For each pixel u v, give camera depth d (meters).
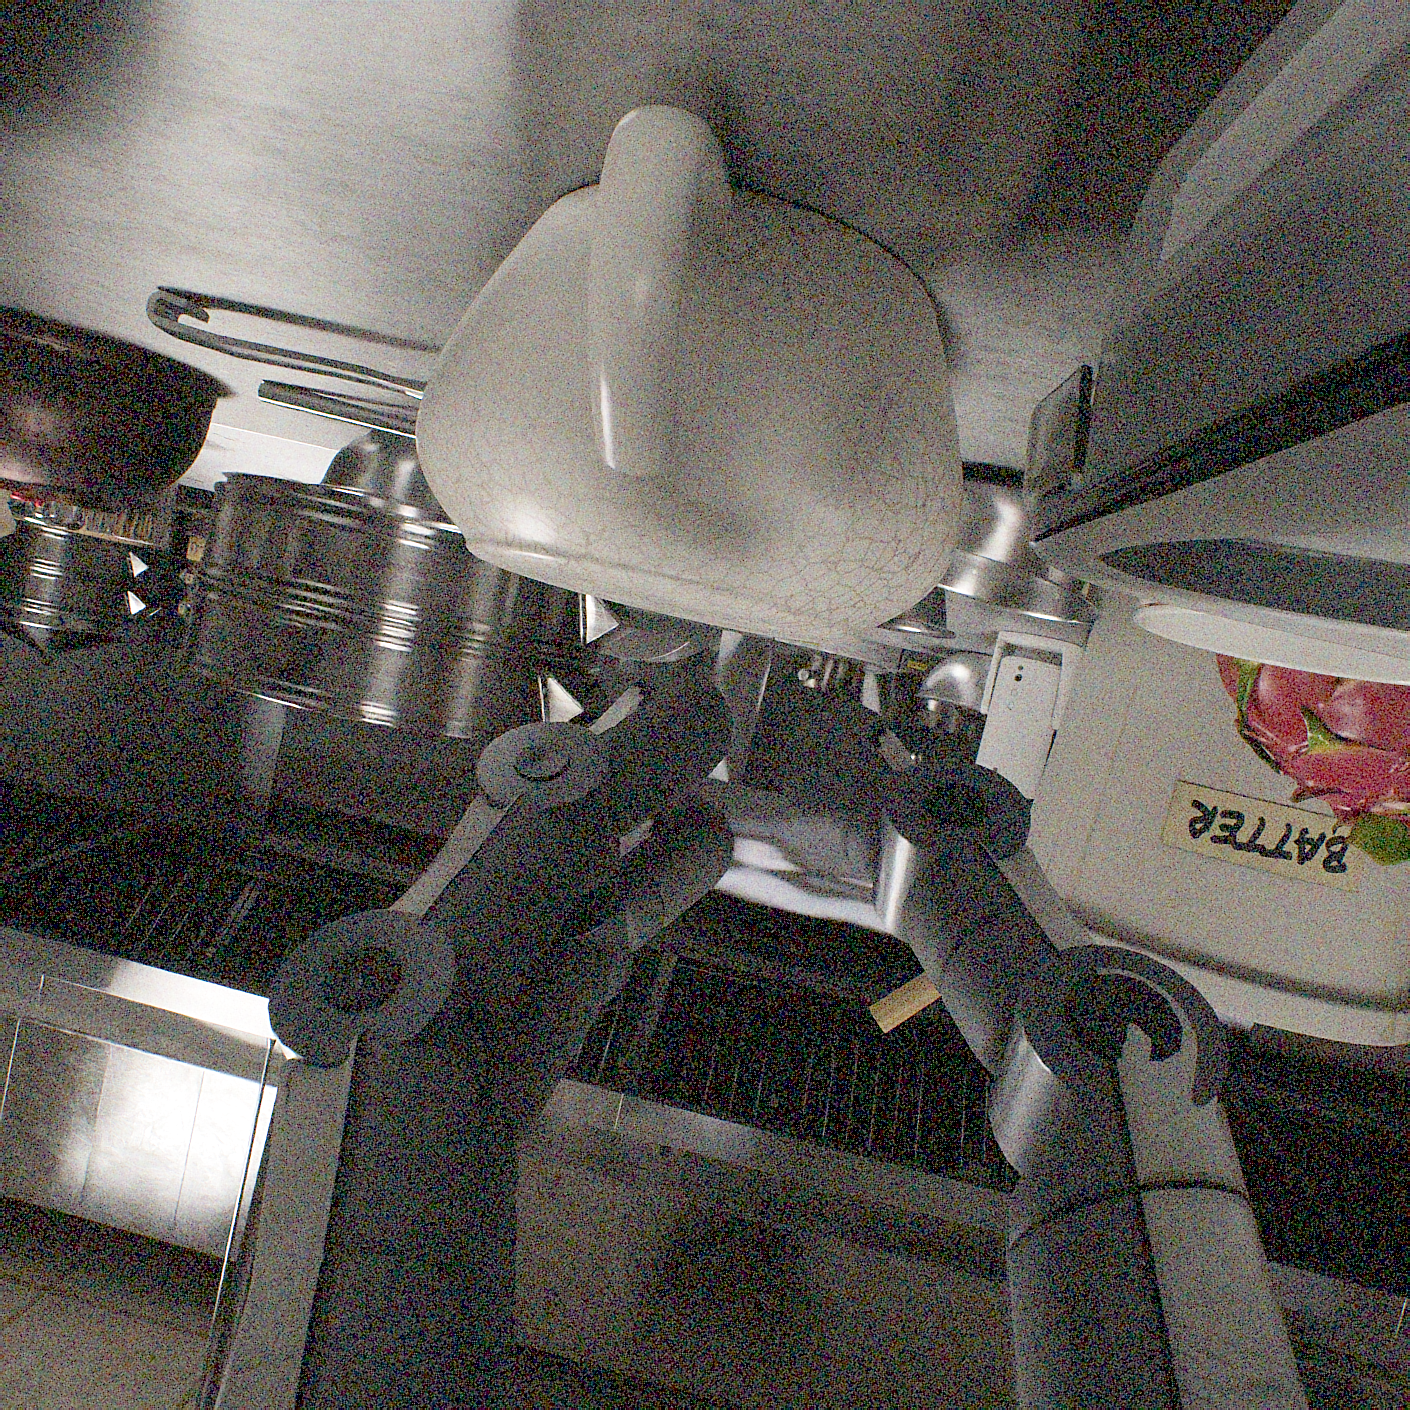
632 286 0.143
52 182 0.272
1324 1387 2.627
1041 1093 0.095
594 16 0.145
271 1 0.160
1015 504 0.328
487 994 0.097
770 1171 2.307
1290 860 0.427
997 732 0.871
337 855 3.389
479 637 1.069
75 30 0.185
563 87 0.166
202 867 3.299
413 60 0.168
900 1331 2.707
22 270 0.382
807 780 0.135
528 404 0.177
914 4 0.127
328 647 1.029
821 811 0.133
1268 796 0.432
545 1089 0.115
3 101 0.225
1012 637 0.867
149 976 2.403
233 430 0.728
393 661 1.039
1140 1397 0.071
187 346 0.456
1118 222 0.168
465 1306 0.076
